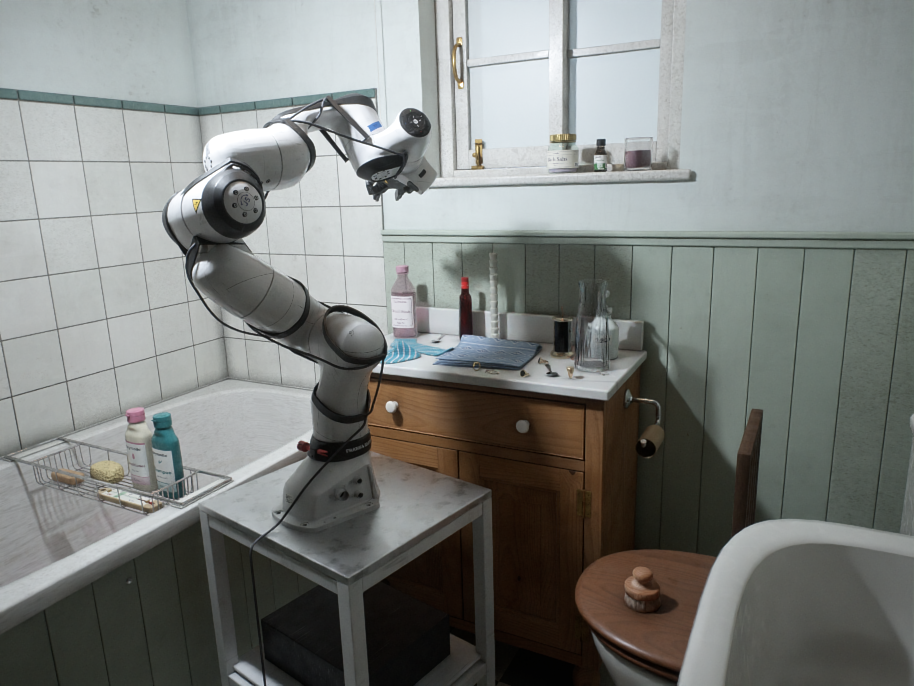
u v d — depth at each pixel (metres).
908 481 1.193
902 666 0.741
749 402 1.639
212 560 1.400
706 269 1.618
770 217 1.542
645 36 1.728
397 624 1.435
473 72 1.924
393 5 1.858
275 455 1.741
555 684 1.689
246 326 2.374
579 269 1.763
